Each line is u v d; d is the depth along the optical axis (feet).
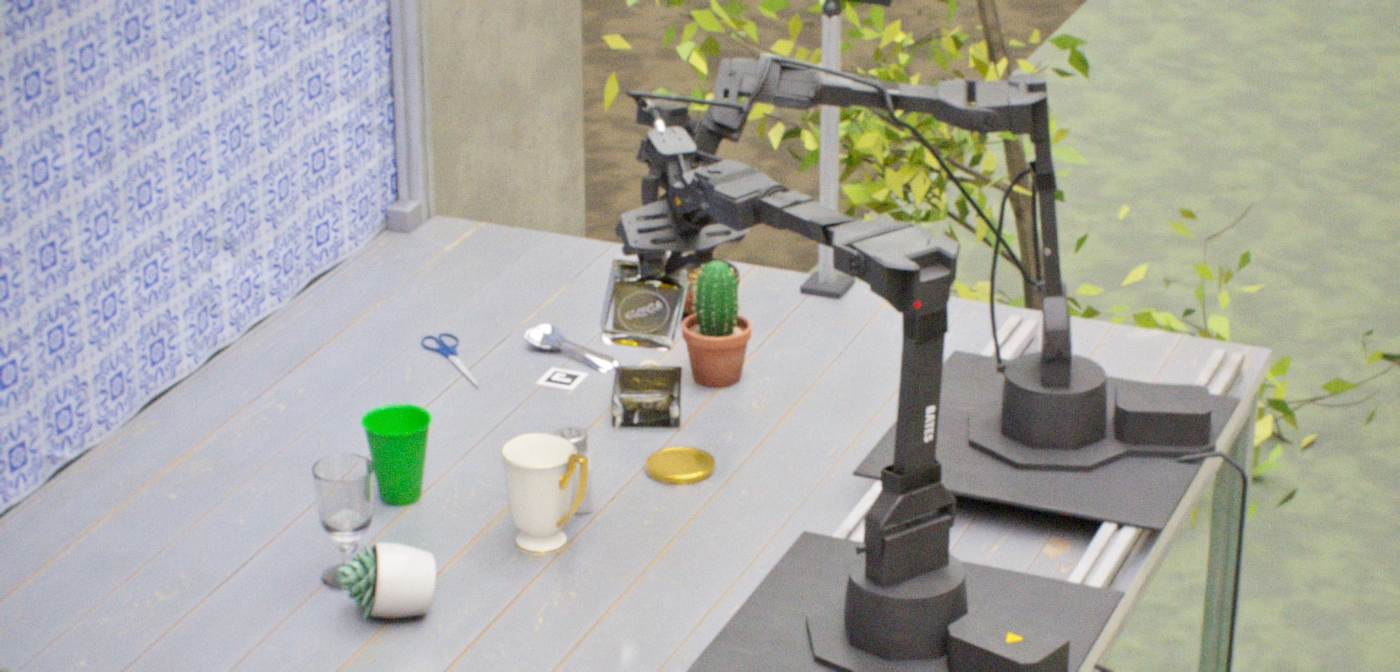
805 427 12.511
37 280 11.772
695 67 17.266
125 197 12.261
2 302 11.542
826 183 13.566
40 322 11.843
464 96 15.723
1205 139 23.602
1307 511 17.921
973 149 18.417
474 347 13.221
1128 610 11.518
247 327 13.390
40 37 11.481
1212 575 13.612
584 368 13.026
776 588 10.963
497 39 15.963
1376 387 19.491
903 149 18.390
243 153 13.094
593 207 22.274
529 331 13.199
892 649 10.417
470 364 13.061
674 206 11.088
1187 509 12.264
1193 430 11.914
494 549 11.547
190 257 12.804
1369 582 17.131
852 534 11.431
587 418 12.582
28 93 11.481
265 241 13.395
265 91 13.145
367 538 11.623
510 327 13.414
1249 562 17.347
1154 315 17.787
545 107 16.670
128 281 12.391
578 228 17.373
